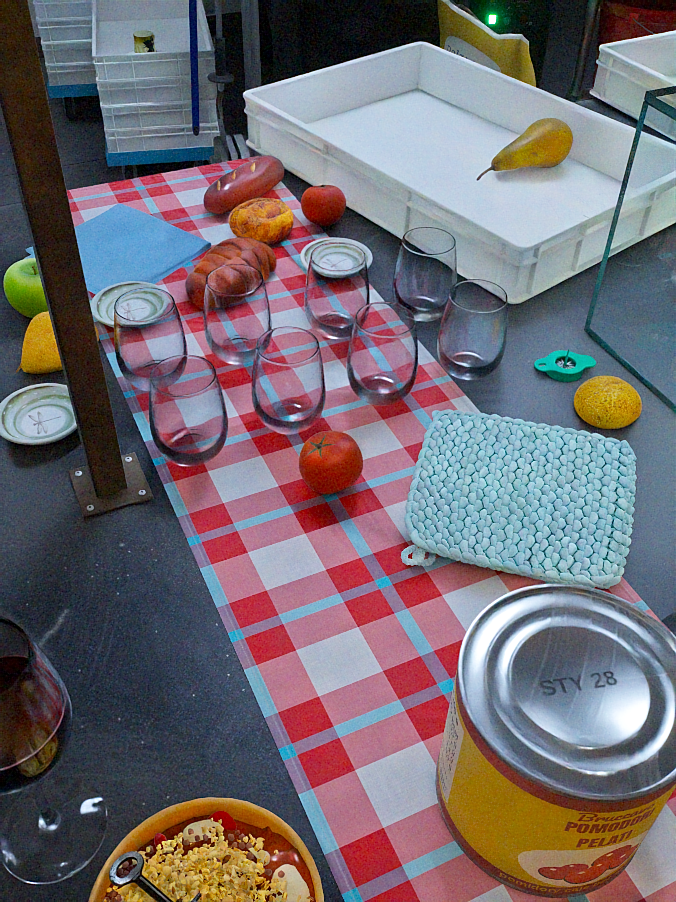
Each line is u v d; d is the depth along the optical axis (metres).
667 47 1.654
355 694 0.725
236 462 0.920
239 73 4.102
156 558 0.827
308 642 0.761
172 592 0.798
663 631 0.594
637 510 0.884
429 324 1.108
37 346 0.996
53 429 0.940
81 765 0.678
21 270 1.066
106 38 3.215
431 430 0.919
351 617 0.781
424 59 1.586
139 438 0.945
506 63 2.646
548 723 0.547
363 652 0.755
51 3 3.320
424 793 0.665
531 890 0.610
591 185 1.363
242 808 0.600
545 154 1.354
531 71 2.681
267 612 0.783
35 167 0.642
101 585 0.802
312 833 0.643
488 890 0.616
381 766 0.680
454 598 0.798
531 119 1.459
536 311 1.134
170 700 0.719
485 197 1.328
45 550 0.831
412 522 0.829
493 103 1.507
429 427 0.925
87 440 0.824
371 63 1.525
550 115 1.426
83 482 0.890
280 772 0.677
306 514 0.869
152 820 0.591
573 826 0.535
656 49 1.644
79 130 3.622
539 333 1.099
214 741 0.694
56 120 3.688
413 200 1.199
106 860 0.627
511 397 1.008
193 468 0.912
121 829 0.643
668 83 1.469
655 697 0.561
